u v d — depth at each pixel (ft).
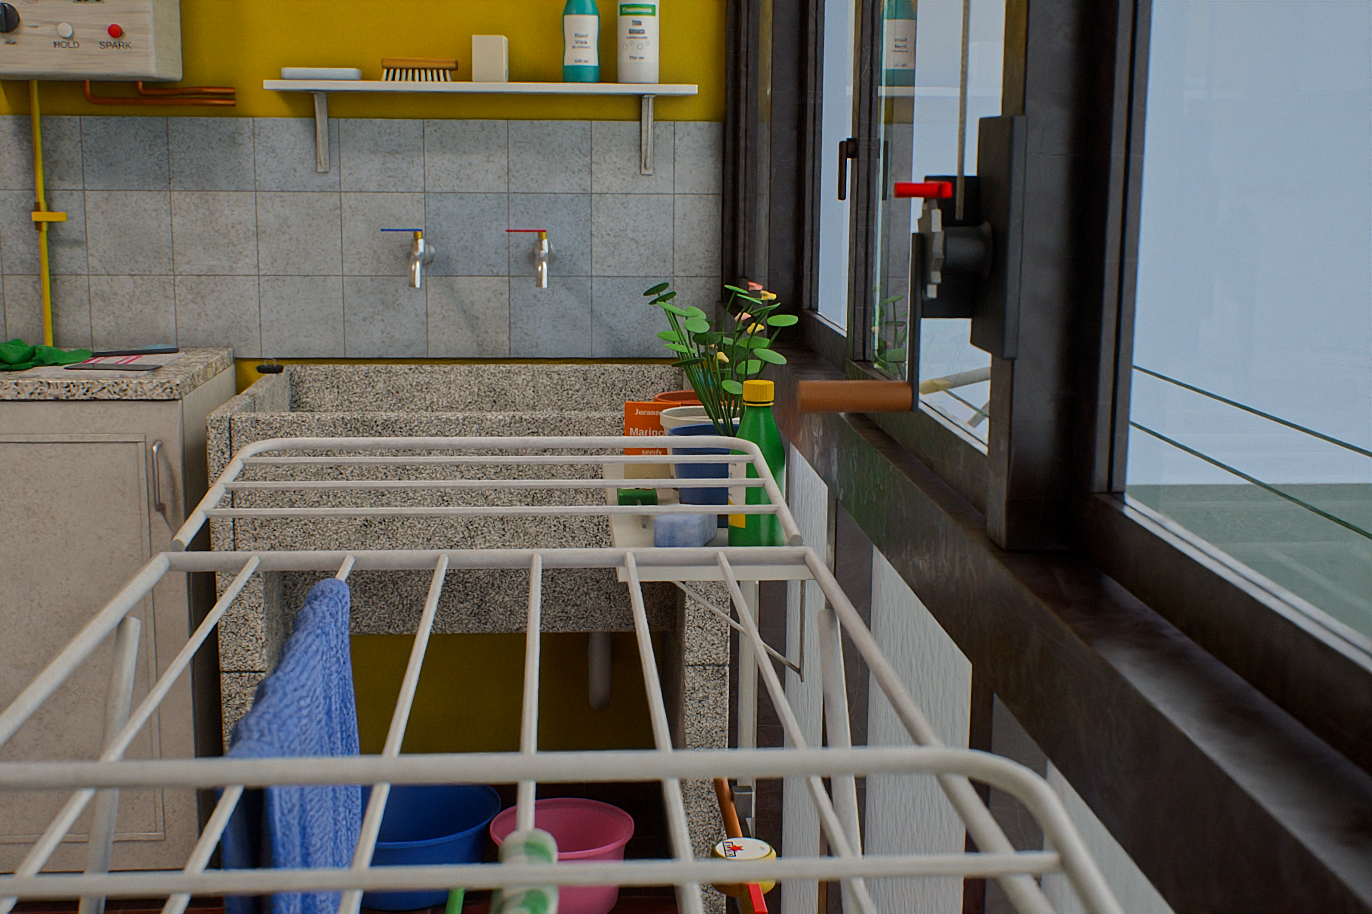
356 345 10.235
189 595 8.954
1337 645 2.556
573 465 8.384
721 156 10.196
